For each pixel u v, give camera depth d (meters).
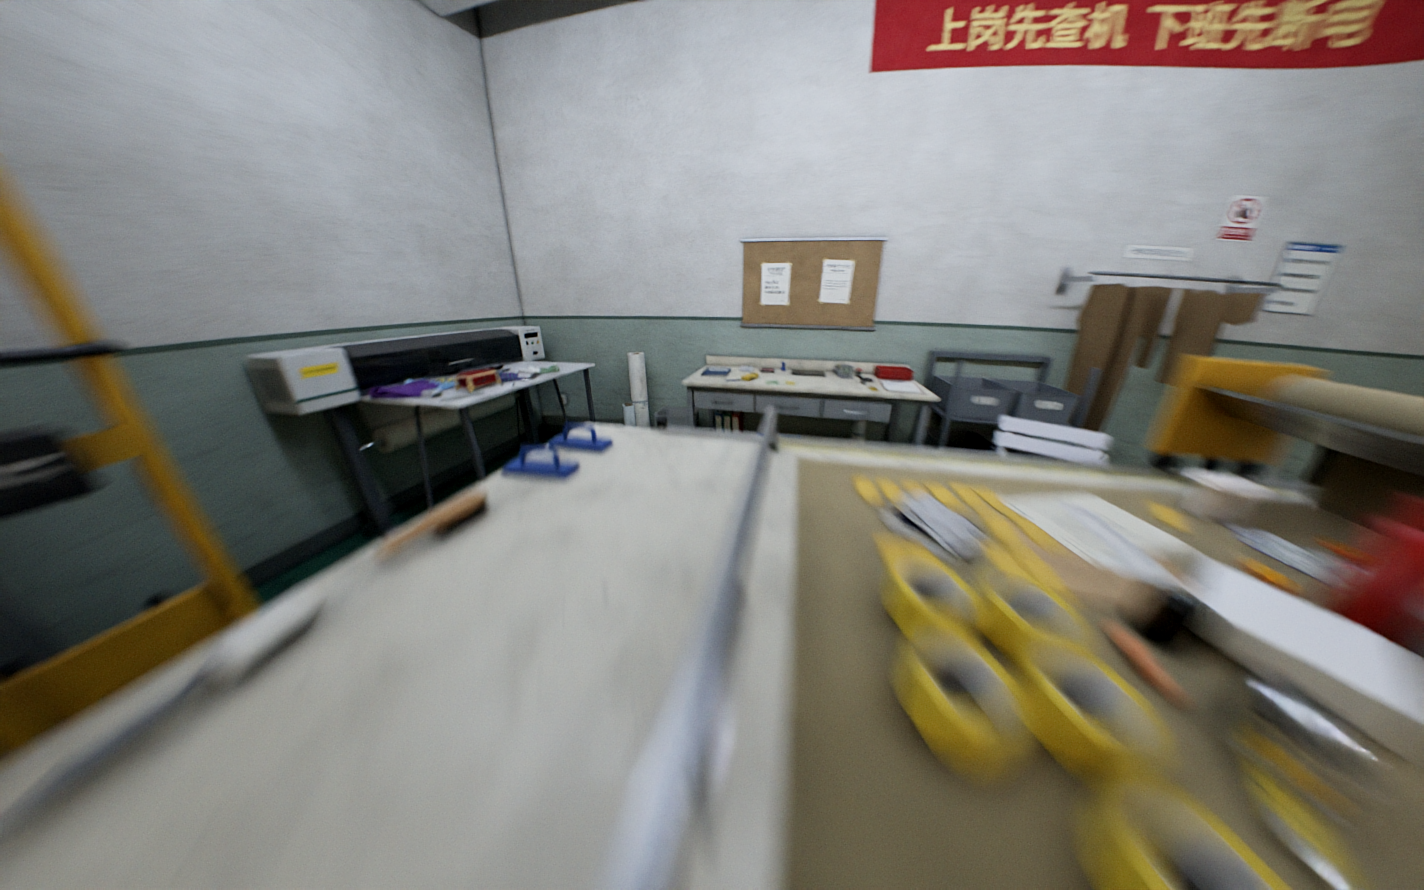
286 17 1.346
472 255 2.459
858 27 1.850
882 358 2.479
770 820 0.286
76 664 0.638
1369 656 0.340
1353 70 1.409
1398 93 1.400
